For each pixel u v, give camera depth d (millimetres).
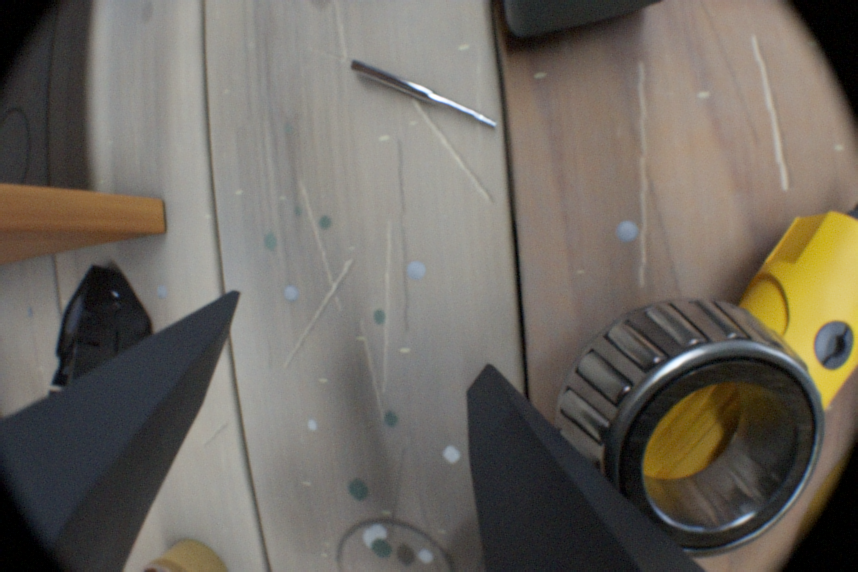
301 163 175
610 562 53
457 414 165
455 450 166
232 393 197
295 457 189
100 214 163
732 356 75
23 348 251
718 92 128
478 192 155
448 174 158
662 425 111
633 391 76
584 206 145
